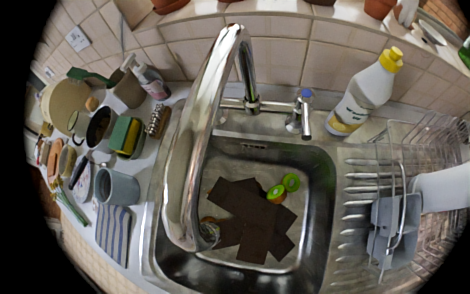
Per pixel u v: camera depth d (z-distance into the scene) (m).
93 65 0.367
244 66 0.195
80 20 0.188
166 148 0.338
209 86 0.090
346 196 0.272
